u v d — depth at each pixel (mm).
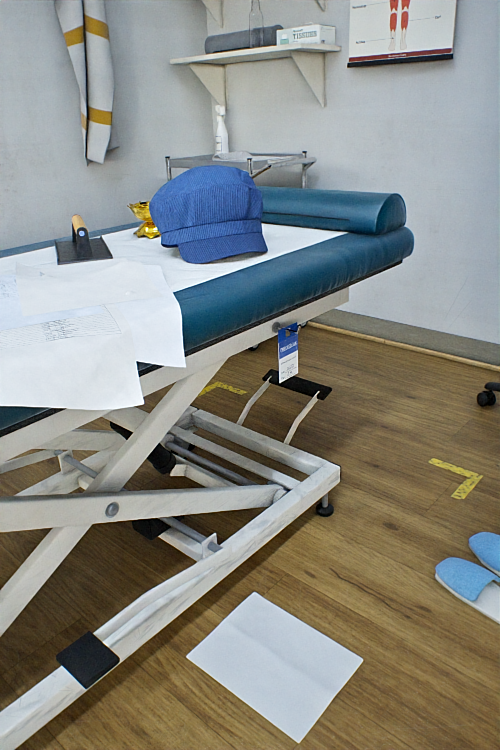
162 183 2709
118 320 813
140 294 912
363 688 1067
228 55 2325
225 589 1305
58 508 937
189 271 1037
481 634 1163
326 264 1110
